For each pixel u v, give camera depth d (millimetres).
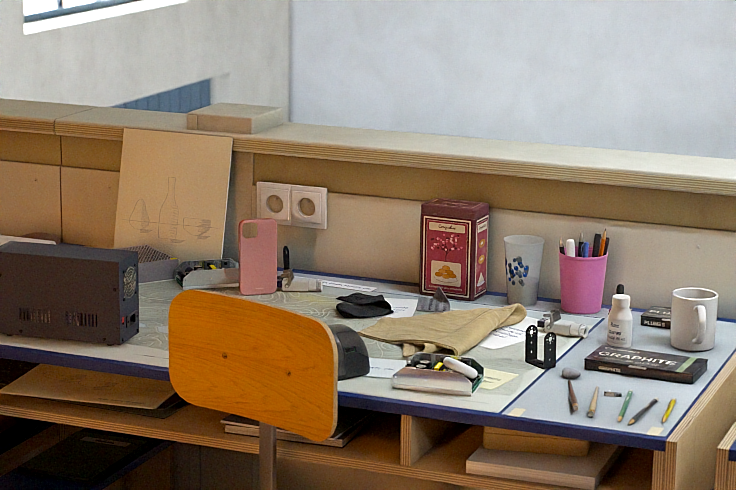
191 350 3116
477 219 3646
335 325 3201
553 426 2972
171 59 12402
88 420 3298
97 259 3321
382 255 3834
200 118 3923
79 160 4062
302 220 3872
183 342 3121
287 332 2980
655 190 3598
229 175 3886
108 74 11665
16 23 10658
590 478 2983
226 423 3224
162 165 3937
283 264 3923
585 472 3004
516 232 3715
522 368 3256
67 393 3359
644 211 3615
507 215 3715
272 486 3094
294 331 2968
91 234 4082
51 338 3376
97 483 3651
